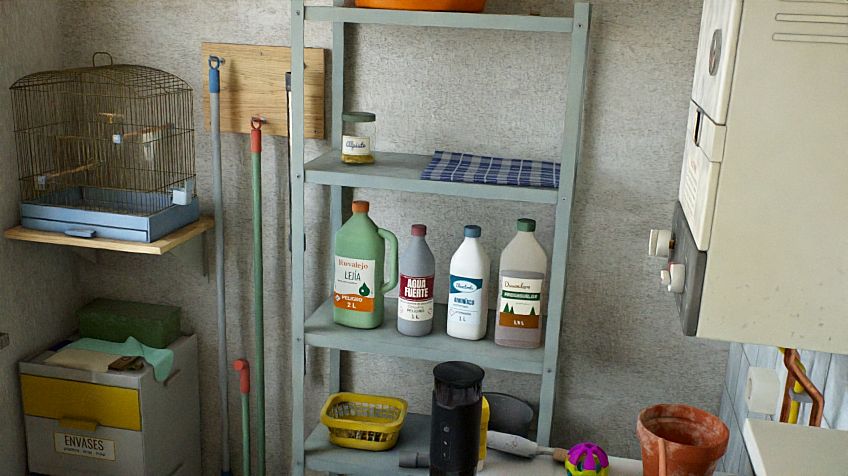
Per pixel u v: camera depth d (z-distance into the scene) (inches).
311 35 78.30
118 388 78.35
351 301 74.52
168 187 85.74
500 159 74.44
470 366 57.42
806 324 40.57
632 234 76.96
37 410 80.92
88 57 83.72
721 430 60.13
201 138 83.50
